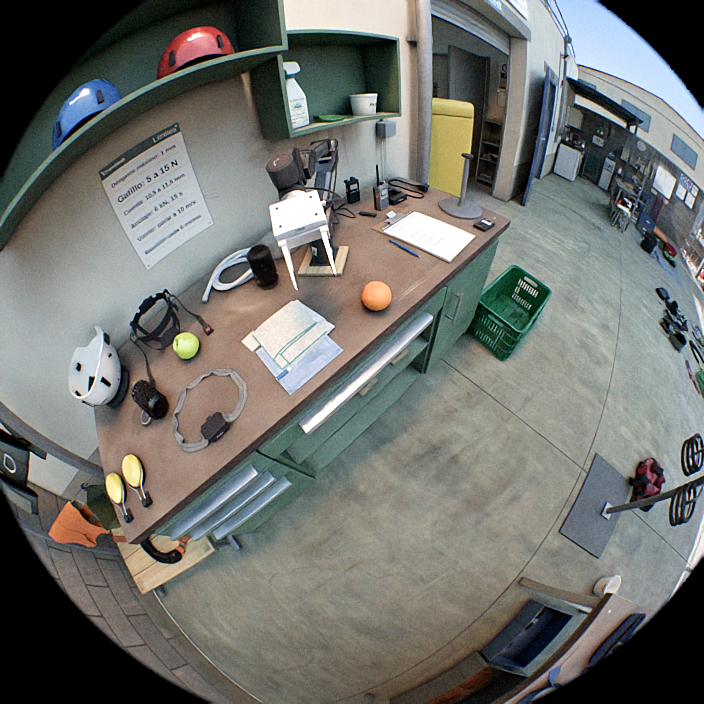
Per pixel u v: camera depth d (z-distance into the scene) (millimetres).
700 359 1173
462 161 1749
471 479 1120
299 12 351
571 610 440
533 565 751
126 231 518
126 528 300
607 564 556
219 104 497
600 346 1510
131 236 543
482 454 1193
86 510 365
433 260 803
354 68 666
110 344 496
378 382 1010
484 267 1082
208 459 457
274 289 761
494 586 728
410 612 700
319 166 704
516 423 1270
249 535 962
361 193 1146
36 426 308
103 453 417
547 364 1474
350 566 886
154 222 589
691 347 1290
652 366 1313
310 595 773
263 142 713
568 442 1143
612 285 1930
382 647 555
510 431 1248
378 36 462
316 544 958
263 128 645
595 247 2356
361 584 821
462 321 1311
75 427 537
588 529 771
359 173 1125
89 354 497
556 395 1336
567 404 1288
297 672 383
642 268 2166
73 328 464
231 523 631
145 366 608
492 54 1738
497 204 2846
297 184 470
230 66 313
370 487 1140
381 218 979
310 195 456
